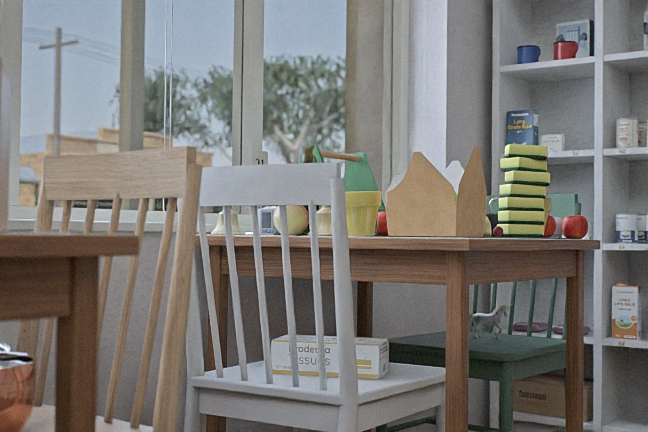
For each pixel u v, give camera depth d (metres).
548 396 3.404
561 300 3.664
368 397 1.703
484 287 3.584
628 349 3.502
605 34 3.303
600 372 3.253
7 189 1.117
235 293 1.790
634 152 3.208
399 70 3.391
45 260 1.015
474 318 2.604
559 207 2.695
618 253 3.409
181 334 1.333
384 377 1.876
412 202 1.902
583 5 3.645
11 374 1.227
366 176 2.533
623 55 3.240
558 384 3.380
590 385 3.367
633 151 3.210
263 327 1.763
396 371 1.962
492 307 2.780
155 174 1.421
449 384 1.817
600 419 3.249
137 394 1.361
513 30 3.625
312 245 1.672
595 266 3.274
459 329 1.807
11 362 1.312
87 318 1.052
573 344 2.338
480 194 2.000
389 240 1.871
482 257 1.900
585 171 3.621
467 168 1.903
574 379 2.333
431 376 1.911
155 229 2.134
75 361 1.039
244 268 2.152
